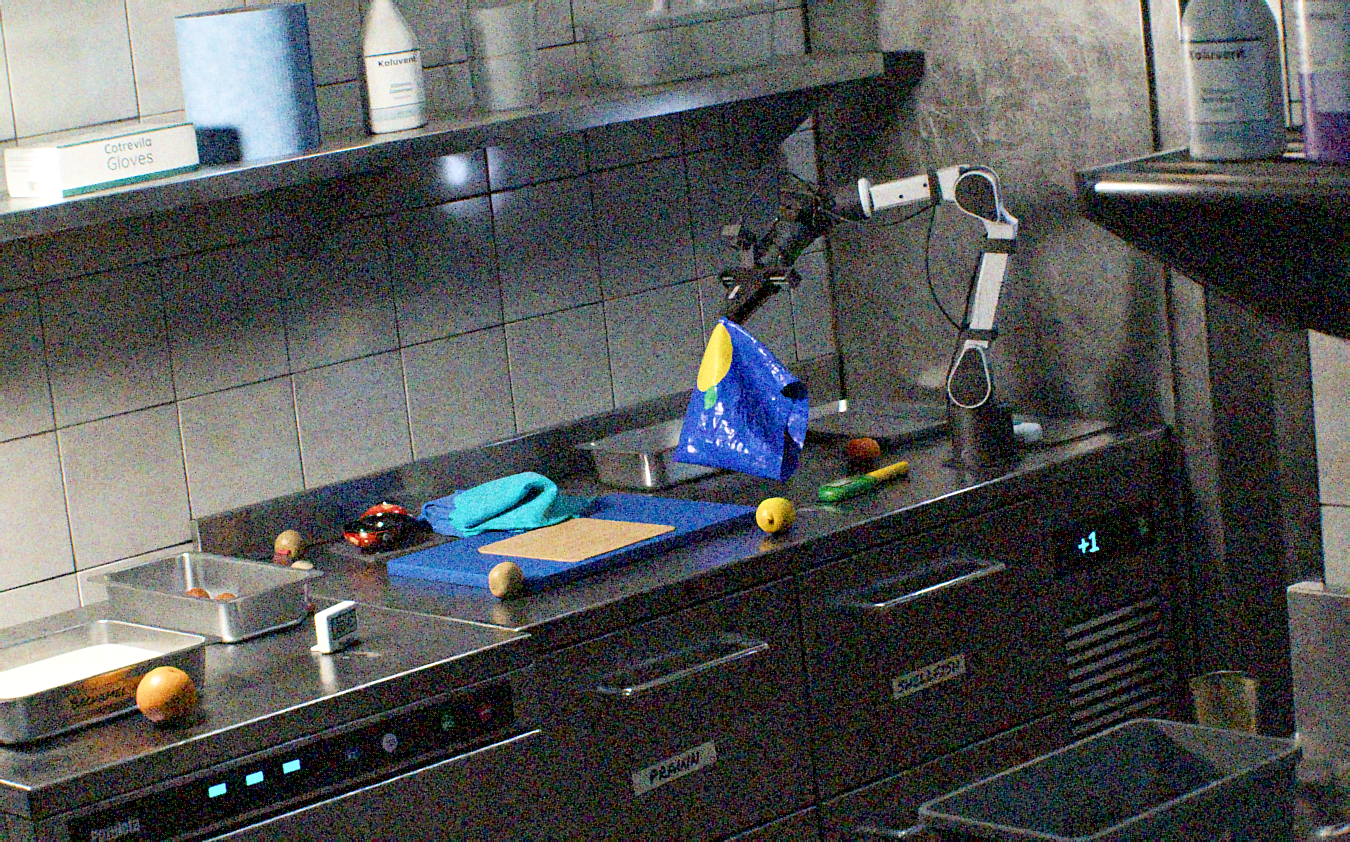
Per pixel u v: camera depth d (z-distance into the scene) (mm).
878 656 4725
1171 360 5086
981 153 5282
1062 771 3052
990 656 4884
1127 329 5135
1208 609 5129
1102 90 5072
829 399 5595
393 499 4993
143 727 3962
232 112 4562
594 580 4483
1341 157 2939
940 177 4873
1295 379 3330
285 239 4852
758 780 4583
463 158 5068
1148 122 5019
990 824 2861
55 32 4569
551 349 5212
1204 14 3035
